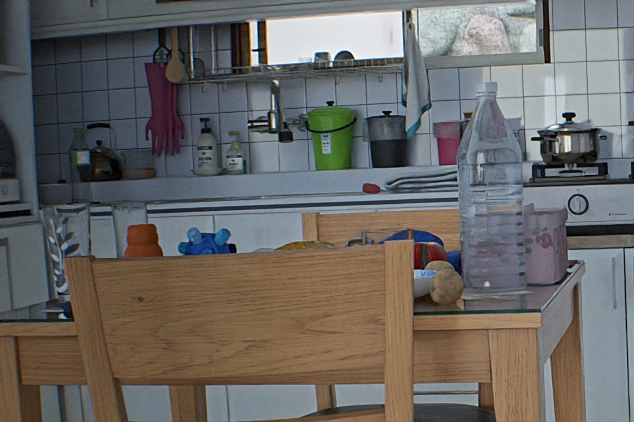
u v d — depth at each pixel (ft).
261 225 10.334
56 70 12.305
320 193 11.644
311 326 4.166
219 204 10.304
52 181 12.432
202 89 11.243
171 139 12.017
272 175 11.782
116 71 12.267
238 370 4.130
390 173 11.713
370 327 4.267
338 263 4.150
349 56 11.915
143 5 11.086
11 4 10.143
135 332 4.073
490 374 4.894
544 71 12.017
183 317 4.054
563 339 6.913
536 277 5.754
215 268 4.019
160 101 12.014
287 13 11.045
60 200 11.942
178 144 12.071
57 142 12.385
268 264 4.057
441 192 10.191
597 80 11.997
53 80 12.318
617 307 10.230
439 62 12.329
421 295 5.202
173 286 4.021
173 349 4.085
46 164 12.417
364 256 4.190
